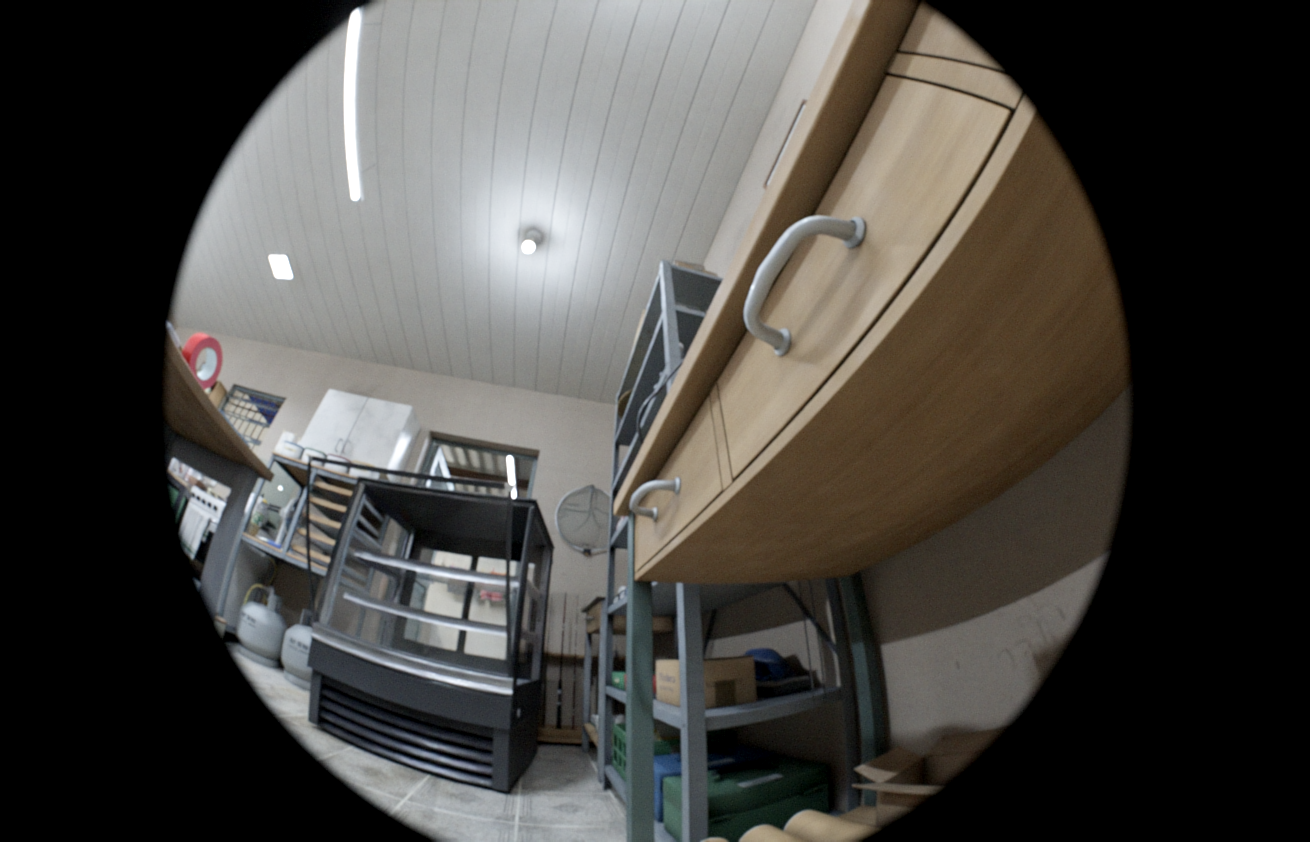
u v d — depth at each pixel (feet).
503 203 6.186
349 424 7.026
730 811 1.313
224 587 3.222
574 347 9.213
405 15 2.931
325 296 7.334
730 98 4.746
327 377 8.506
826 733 1.905
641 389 5.137
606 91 4.684
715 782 1.625
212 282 5.937
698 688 1.738
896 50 0.425
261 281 6.500
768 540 1.306
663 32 3.882
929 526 1.412
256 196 4.640
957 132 0.339
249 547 4.356
